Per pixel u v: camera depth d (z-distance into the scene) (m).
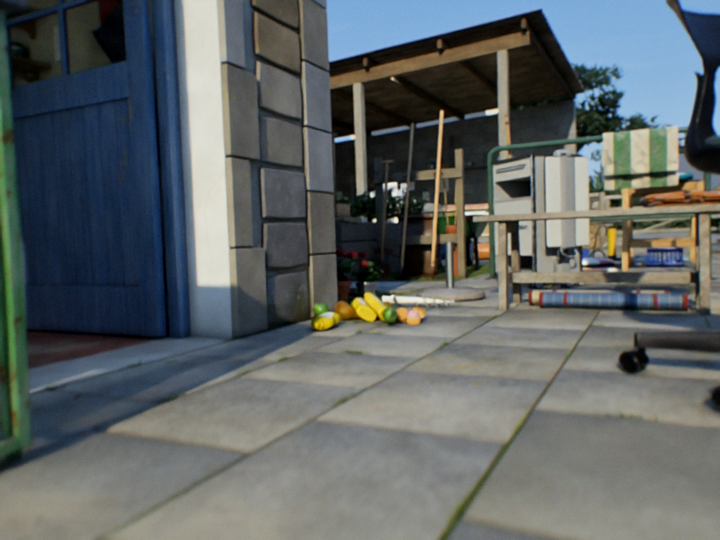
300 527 0.784
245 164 2.378
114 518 0.833
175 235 2.360
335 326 2.562
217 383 1.613
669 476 0.911
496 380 1.528
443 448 1.054
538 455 1.008
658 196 2.658
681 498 0.837
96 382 1.667
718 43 1.546
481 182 12.954
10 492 0.938
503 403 1.320
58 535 0.792
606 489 0.871
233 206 2.309
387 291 3.982
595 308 2.834
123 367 1.857
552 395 1.373
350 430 1.169
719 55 1.524
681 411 1.228
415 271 5.540
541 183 3.926
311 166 2.836
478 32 8.203
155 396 1.487
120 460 1.054
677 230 11.419
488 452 1.028
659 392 1.373
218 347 2.148
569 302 2.854
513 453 1.020
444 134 13.261
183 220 2.400
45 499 0.906
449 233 5.303
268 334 2.406
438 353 1.900
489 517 0.795
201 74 2.337
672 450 1.016
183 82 2.379
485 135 12.863
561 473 0.931
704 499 0.833
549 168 3.822
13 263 1.030
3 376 1.048
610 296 2.777
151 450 1.099
